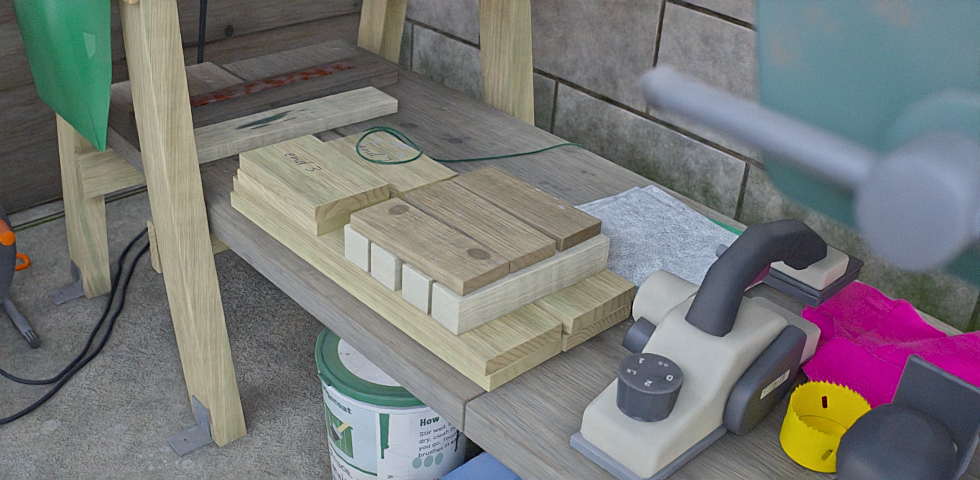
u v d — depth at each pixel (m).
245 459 1.190
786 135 0.273
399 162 1.119
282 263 1.017
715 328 0.783
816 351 0.925
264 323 1.455
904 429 0.632
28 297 1.449
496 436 0.821
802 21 0.295
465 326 0.864
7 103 1.569
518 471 0.814
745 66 1.543
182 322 1.158
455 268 0.861
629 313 0.978
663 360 0.777
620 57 1.730
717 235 1.070
